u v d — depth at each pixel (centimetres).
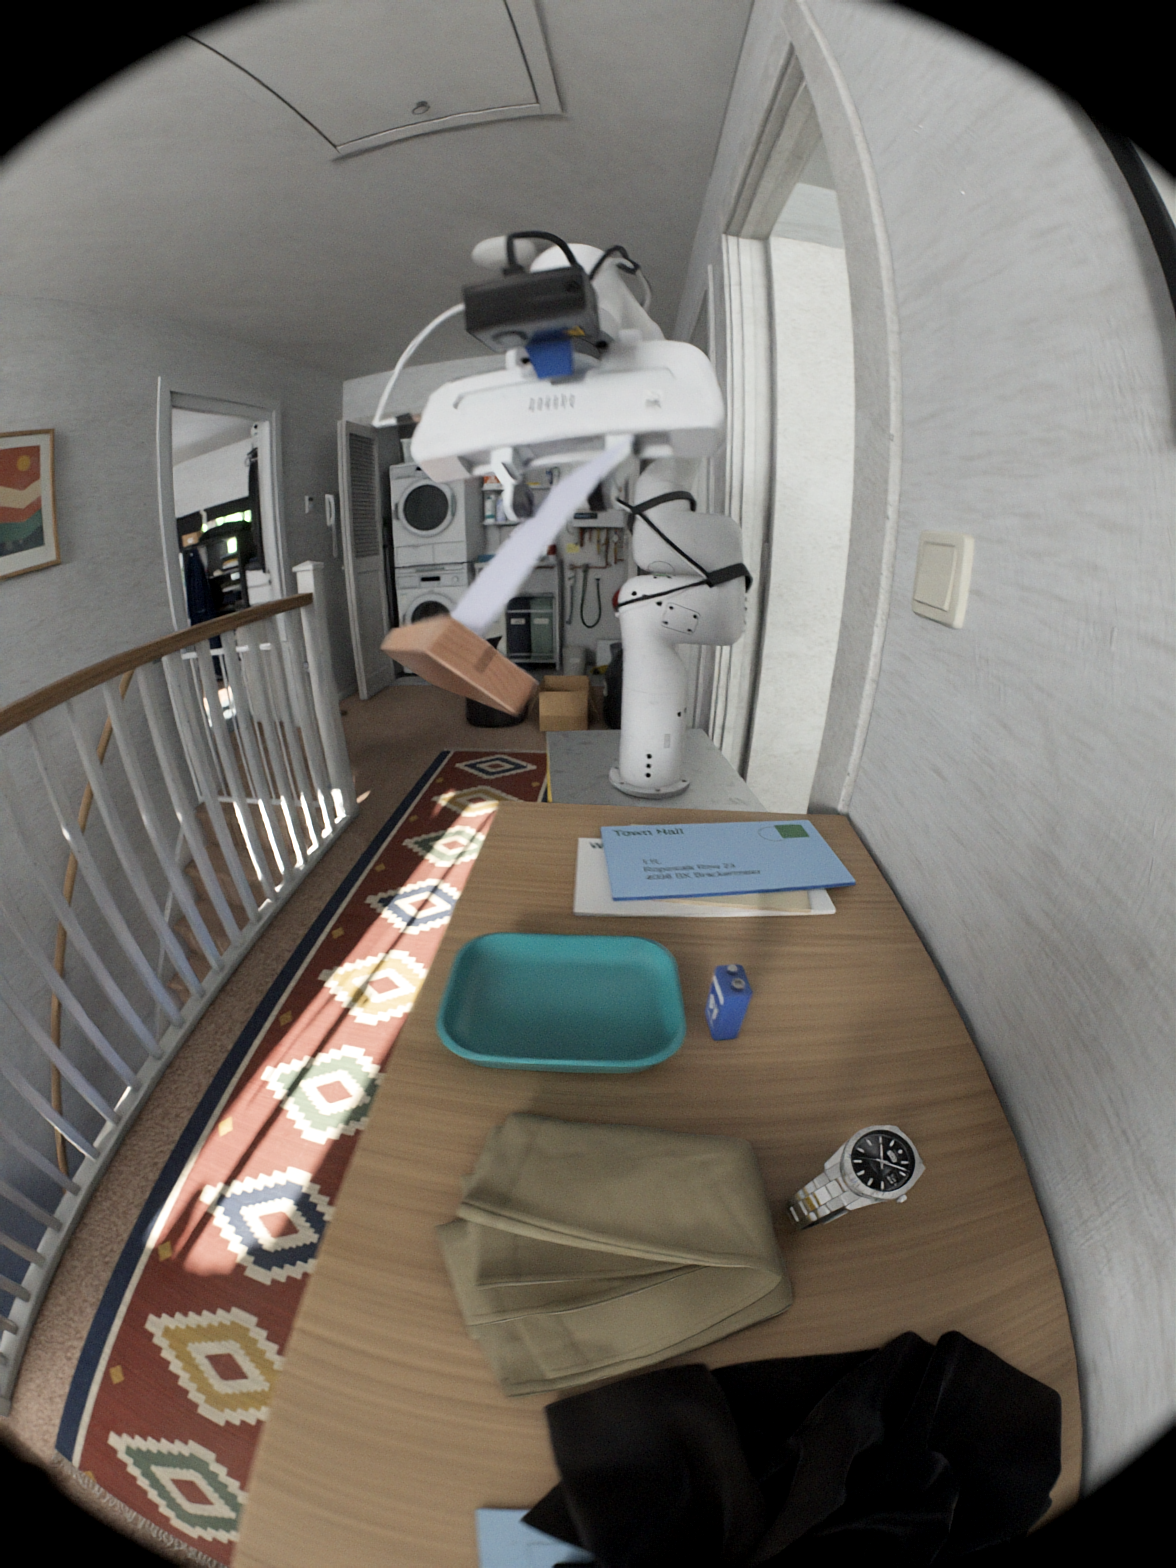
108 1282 43.7
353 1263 17.2
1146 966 14.8
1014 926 26.9
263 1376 40.1
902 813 44.6
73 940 76.5
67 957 135.9
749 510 119.9
